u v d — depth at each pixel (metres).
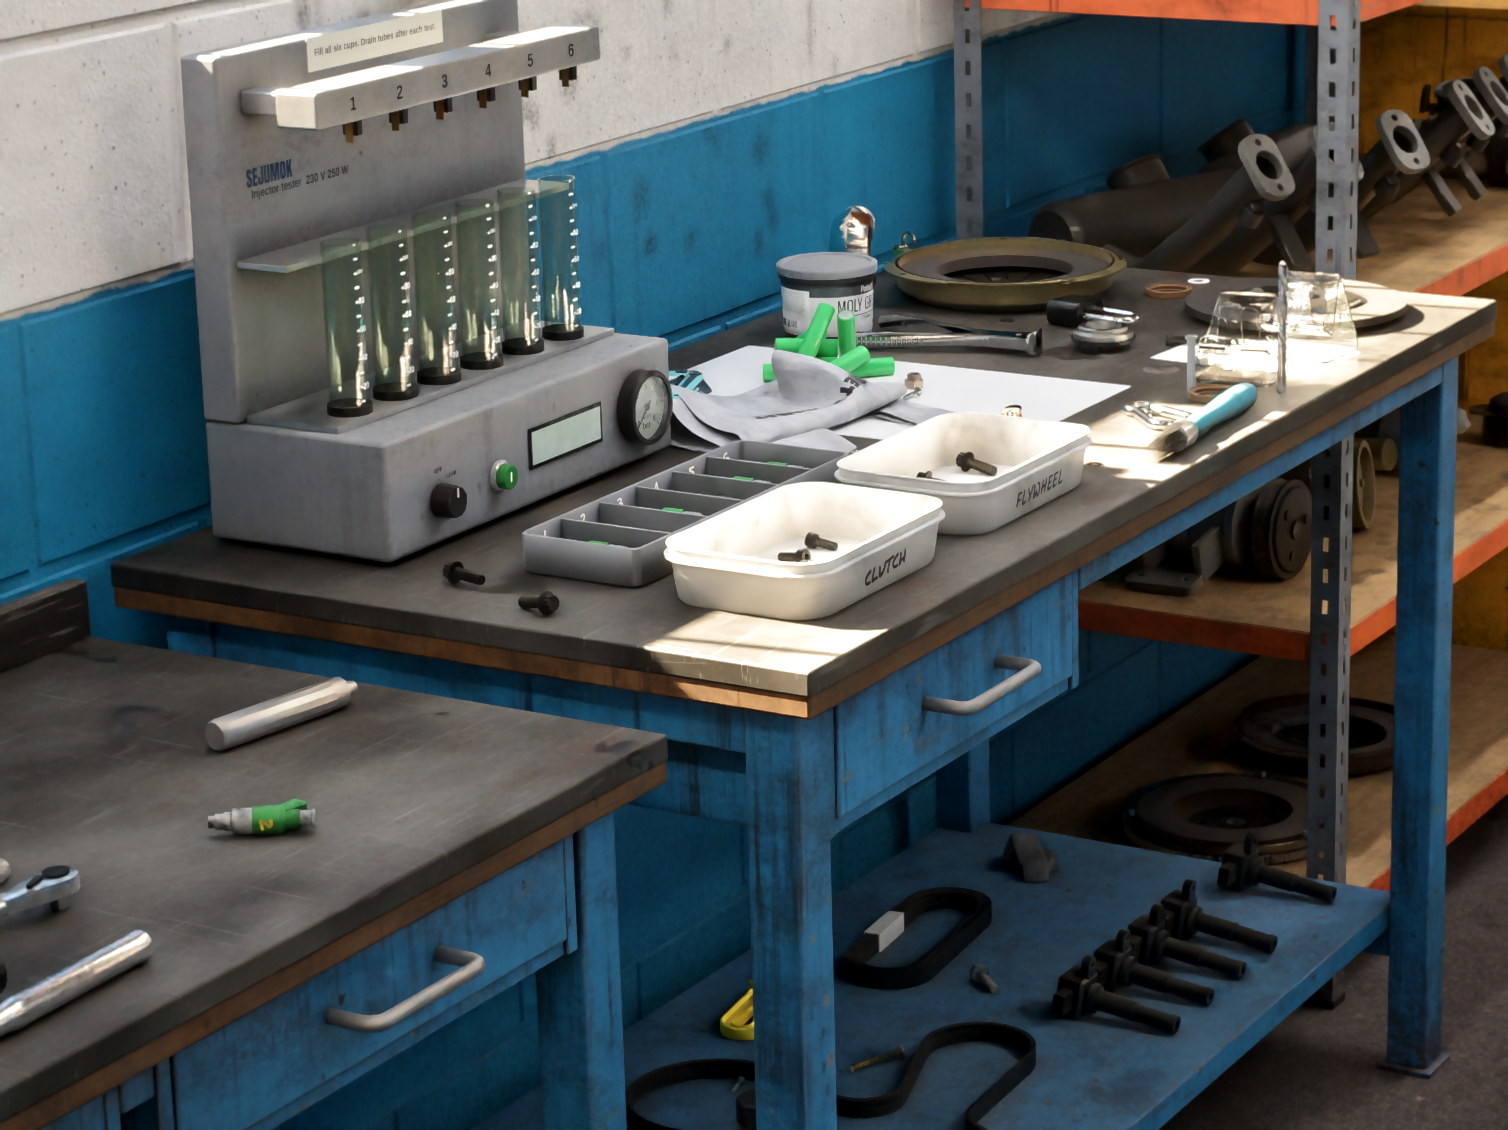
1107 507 3.292
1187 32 5.046
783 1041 2.993
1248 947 4.141
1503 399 5.165
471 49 3.310
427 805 2.733
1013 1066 3.845
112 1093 2.397
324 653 3.152
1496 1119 4.157
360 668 3.135
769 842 2.951
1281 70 5.337
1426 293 4.462
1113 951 4.017
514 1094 3.916
